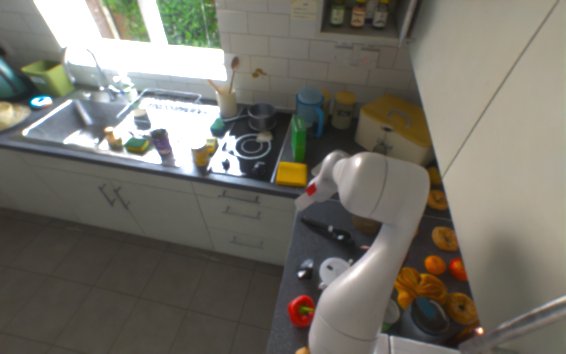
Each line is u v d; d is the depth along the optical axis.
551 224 0.257
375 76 1.333
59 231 2.057
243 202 1.331
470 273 0.366
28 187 1.721
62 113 1.594
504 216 0.319
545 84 0.292
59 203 1.793
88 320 1.635
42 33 1.569
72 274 1.829
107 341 1.560
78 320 1.636
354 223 1.012
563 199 0.249
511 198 0.312
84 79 1.743
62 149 1.326
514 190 0.310
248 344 1.550
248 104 1.603
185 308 1.682
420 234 1.005
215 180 1.191
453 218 0.434
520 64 0.335
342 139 1.382
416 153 1.115
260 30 1.296
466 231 0.391
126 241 2.000
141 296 1.730
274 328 0.789
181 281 1.798
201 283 1.790
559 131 0.265
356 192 0.351
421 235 1.002
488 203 0.352
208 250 1.954
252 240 1.580
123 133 1.417
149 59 1.705
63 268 1.858
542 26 0.312
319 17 0.928
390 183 0.345
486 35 0.425
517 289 0.284
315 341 0.381
